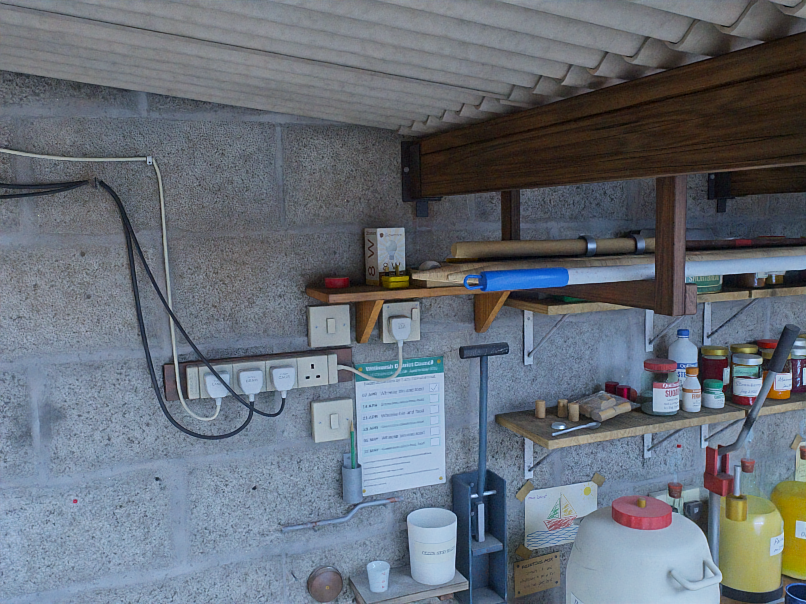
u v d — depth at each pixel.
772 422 2.042
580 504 1.820
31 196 1.286
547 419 1.649
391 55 0.957
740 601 1.795
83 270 1.349
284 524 1.542
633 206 1.794
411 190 1.564
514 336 1.705
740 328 1.964
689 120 0.807
